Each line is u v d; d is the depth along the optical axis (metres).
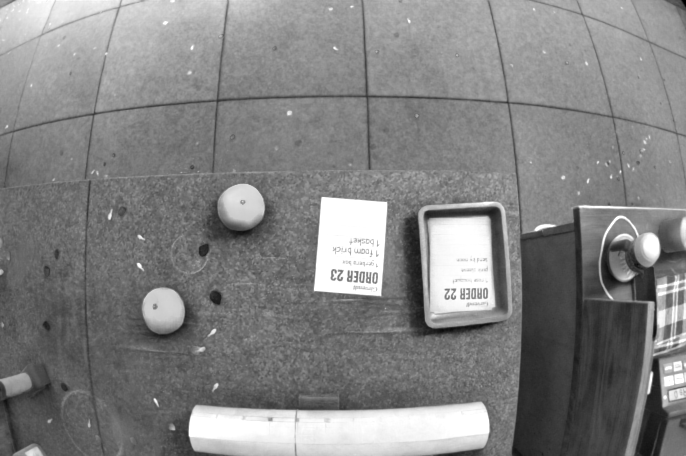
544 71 1.499
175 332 0.613
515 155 1.462
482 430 0.517
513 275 0.619
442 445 0.519
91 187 0.639
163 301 0.572
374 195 0.634
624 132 1.472
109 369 0.605
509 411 0.594
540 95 1.487
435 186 0.635
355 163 1.457
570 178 1.448
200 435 0.518
